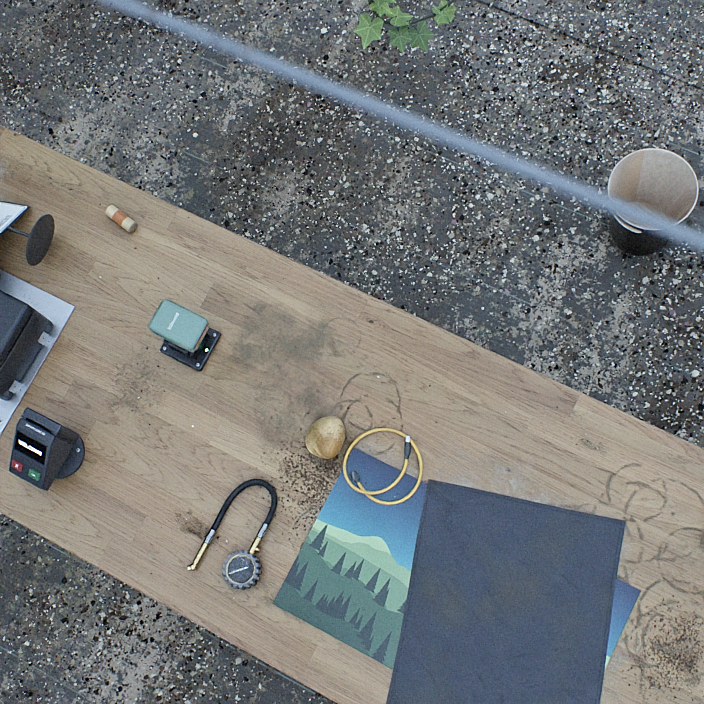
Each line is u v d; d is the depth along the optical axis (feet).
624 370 9.883
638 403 9.789
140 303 7.483
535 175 0.901
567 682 6.465
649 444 6.769
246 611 6.842
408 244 10.481
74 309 7.539
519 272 10.257
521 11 10.943
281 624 6.792
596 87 10.635
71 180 7.803
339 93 0.945
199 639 9.780
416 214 10.549
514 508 6.772
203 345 7.283
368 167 10.746
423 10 11.114
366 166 10.752
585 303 10.093
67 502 7.187
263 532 6.898
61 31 11.644
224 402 7.217
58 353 7.471
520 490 6.804
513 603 6.624
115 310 7.495
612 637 6.500
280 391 7.184
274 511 6.938
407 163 10.700
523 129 10.626
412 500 6.874
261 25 11.327
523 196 10.447
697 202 10.196
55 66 11.541
